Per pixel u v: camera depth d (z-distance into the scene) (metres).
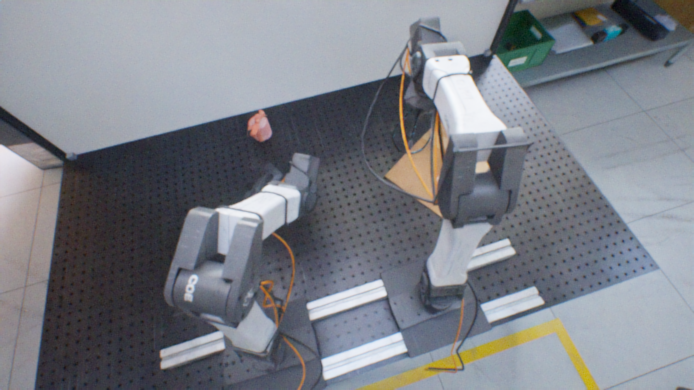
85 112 0.913
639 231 1.659
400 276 0.773
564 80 2.156
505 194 0.422
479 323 0.720
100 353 0.758
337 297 0.761
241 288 0.372
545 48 1.803
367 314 0.780
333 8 0.869
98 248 0.880
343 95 1.111
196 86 0.948
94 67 0.815
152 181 0.974
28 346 1.496
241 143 1.029
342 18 0.902
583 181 0.928
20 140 1.714
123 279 0.838
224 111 1.057
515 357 1.413
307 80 1.050
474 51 1.162
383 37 0.996
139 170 0.994
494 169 0.426
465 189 0.412
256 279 0.413
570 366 1.390
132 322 0.788
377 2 0.892
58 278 0.845
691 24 2.100
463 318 0.725
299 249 0.861
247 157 1.003
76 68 0.804
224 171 0.982
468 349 1.433
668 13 2.203
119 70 0.840
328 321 0.775
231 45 0.873
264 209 0.459
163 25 0.779
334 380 0.718
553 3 2.106
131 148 1.034
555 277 0.806
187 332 0.774
